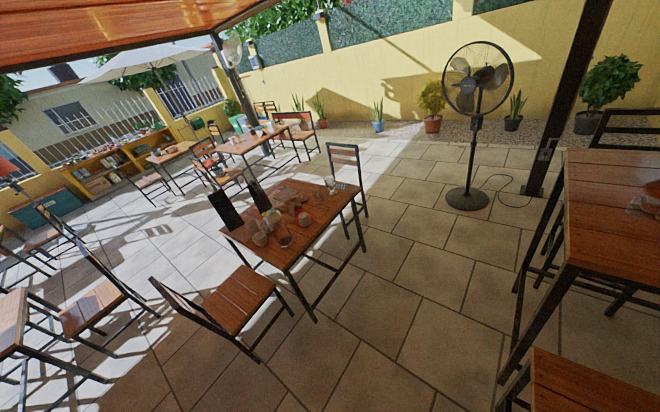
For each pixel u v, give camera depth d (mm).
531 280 1606
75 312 1821
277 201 1913
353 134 4669
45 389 1838
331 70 4921
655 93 2622
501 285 1628
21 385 1726
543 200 2143
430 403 1233
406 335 1521
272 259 1387
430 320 1558
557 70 2967
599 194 737
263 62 6001
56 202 4871
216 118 7488
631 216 651
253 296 1529
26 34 1658
